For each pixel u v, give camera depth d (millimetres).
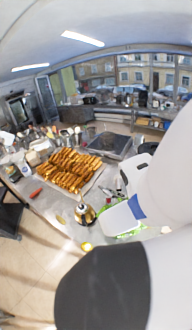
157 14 512
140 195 122
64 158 1170
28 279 868
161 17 554
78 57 2954
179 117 54
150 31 1090
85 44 1924
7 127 3678
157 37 1292
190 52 1330
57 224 744
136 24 924
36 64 2711
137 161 182
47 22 606
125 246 58
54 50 1942
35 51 1647
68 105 4009
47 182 1089
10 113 3398
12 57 1228
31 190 1032
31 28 625
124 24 973
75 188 941
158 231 591
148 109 2614
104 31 1272
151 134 3172
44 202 909
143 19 731
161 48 1676
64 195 946
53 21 617
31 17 425
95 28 1137
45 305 602
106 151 1178
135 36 1438
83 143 1446
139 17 698
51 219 779
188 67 1778
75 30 1138
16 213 1519
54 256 1156
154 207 97
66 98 4879
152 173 86
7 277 829
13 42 771
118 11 516
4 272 881
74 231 693
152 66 2361
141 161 180
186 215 57
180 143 51
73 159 1187
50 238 1364
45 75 4283
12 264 1008
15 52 1092
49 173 1037
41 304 605
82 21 729
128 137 1342
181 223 71
